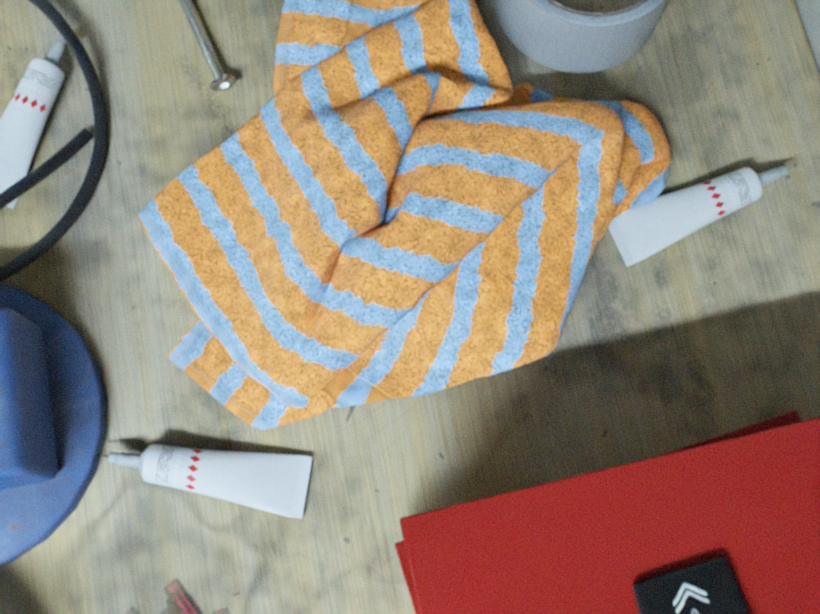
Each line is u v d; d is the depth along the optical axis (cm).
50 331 55.6
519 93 58.0
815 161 59.7
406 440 55.7
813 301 57.7
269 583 53.9
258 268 55.4
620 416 56.1
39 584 53.8
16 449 48.5
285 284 53.5
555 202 54.3
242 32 61.8
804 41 61.6
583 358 56.8
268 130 57.5
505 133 52.8
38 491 53.2
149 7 62.2
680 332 57.2
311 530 54.5
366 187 52.3
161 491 55.0
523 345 53.5
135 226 58.7
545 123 52.9
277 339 53.9
